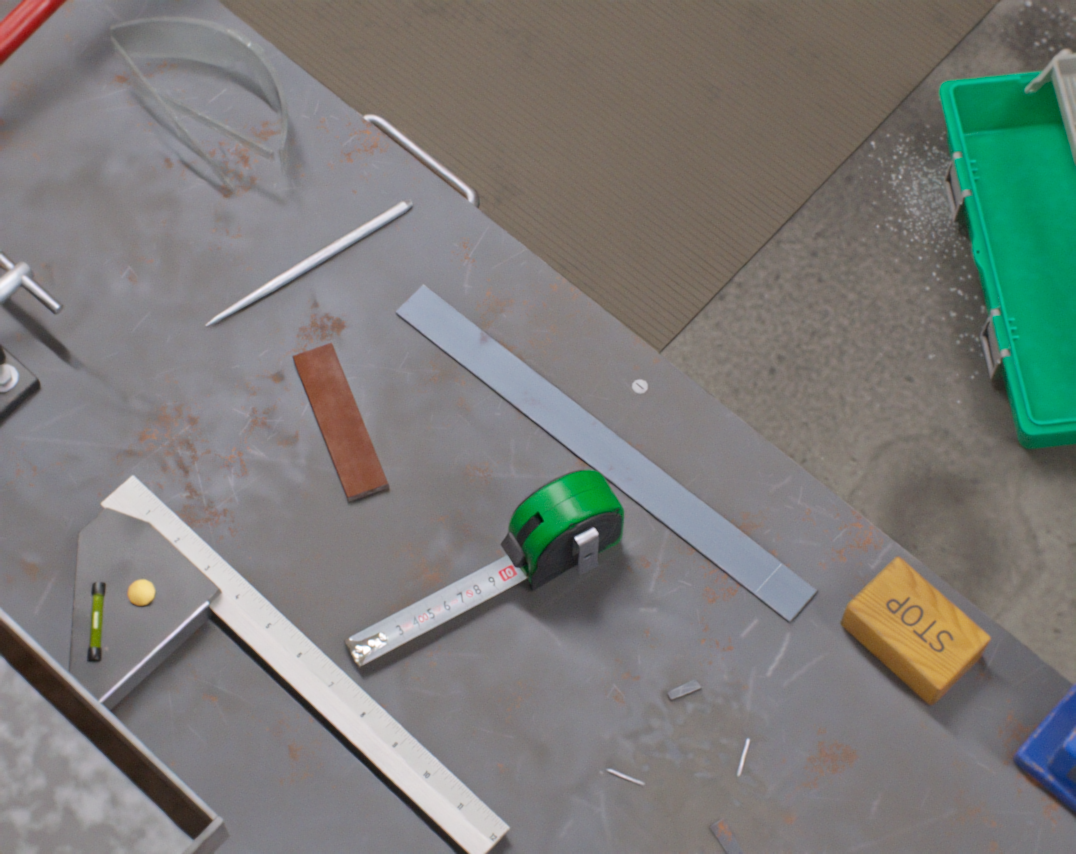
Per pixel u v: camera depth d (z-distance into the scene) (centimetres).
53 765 88.5
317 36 248.0
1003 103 238.3
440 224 139.2
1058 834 122.7
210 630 127.9
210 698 126.2
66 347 135.6
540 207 238.7
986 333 228.0
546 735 125.2
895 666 125.6
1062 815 123.1
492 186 239.7
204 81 143.7
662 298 233.9
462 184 148.2
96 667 124.9
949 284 234.8
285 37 248.0
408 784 122.9
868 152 241.7
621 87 245.1
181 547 128.9
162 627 125.9
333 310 136.6
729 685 126.4
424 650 127.3
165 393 134.3
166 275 137.7
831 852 122.3
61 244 138.7
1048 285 234.1
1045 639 218.1
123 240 138.8
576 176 240.3
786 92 244.7
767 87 245.0
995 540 222.5
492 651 127.3
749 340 232.1
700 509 130.6
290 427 133.3
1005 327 223.2
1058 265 235.1
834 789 123.8
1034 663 126.8
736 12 249.2
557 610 128.3
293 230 139.0
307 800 123.7
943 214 238.4
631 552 129.8
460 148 241.9
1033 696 126.0
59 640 127.7
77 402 134.1
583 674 126.7
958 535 222.8
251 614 127.1
